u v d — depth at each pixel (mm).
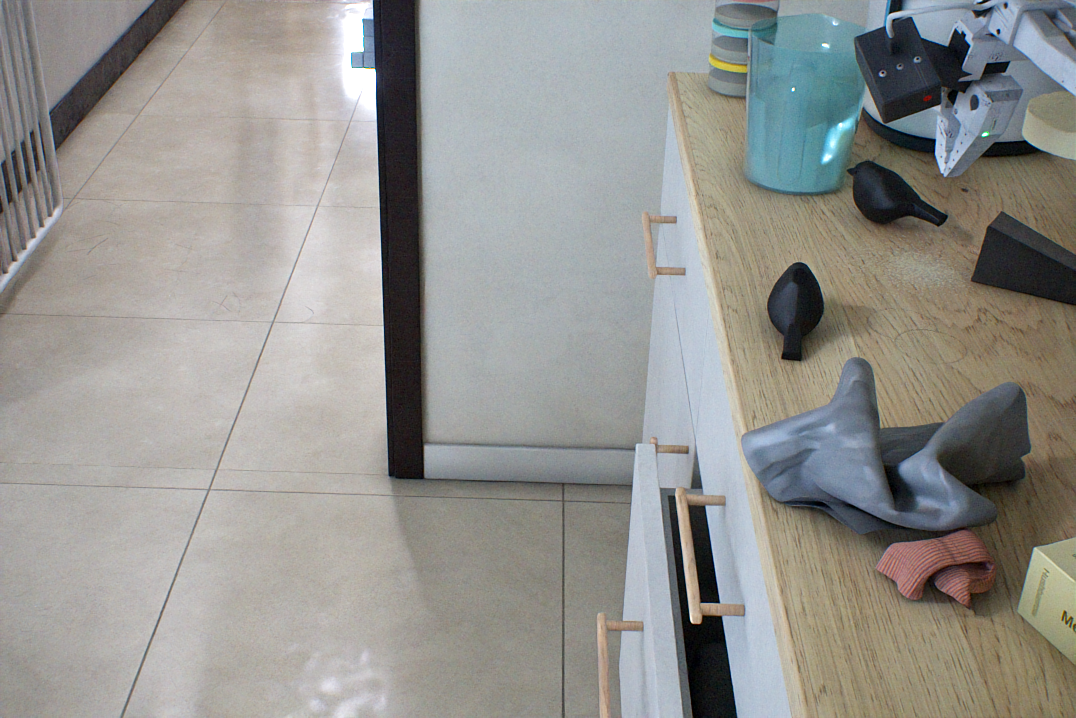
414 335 2233
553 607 2093
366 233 3245
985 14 1045
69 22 3750
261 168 3577
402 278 2181
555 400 2303
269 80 4183
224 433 2489
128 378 2648
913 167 1404
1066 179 1385
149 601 2084
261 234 3227
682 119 1511
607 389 2289
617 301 2206
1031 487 914
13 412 2535
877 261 1208
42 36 3553
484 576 2153
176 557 2177
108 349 2743
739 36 1538
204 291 2970
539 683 1950
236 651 1993
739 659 973
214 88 4109
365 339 2802
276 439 2476
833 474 857
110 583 2119
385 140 2066
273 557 2183
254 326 2839
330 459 2424
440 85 2033
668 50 1998
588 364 2266
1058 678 755
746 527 960
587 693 1935
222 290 2976
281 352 2748
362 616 2065
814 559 842
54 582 2118
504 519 2283
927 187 1358
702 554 1308
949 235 1261
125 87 4099
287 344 2777
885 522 859
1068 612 760
